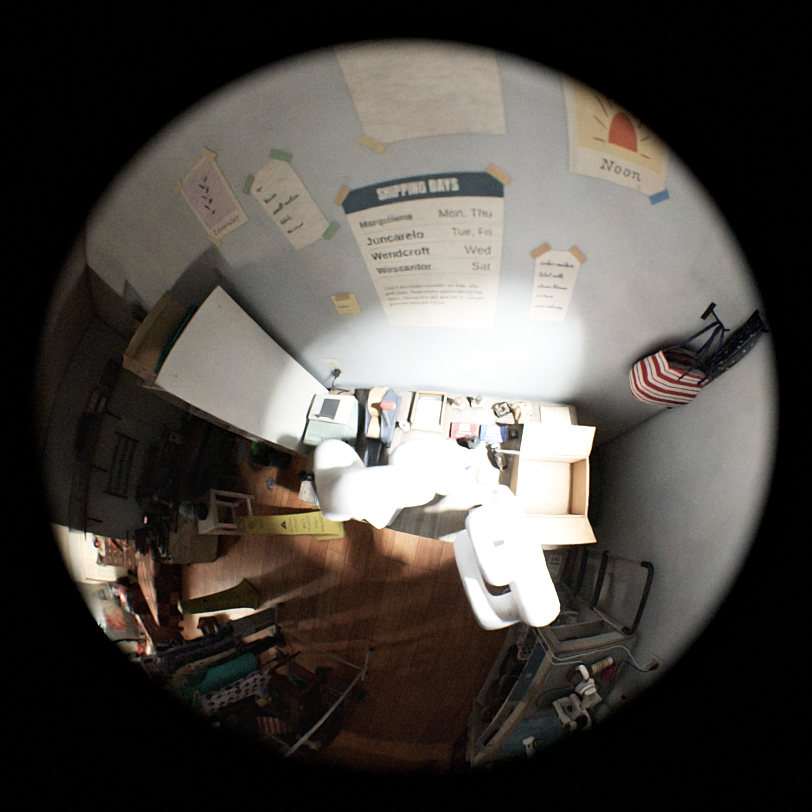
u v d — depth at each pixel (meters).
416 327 0.600
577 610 0.728
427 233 0.326
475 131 0.122
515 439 0.764
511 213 0.245
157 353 0.391
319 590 1.379
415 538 1.449
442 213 0.280
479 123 0.107
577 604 0.714
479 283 0.412
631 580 0.447
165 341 0.412
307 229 0.331
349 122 0.121
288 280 0.478
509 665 0.622
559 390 0.714
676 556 0.253
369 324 0.622
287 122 0.098
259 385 0.680
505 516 0.343
